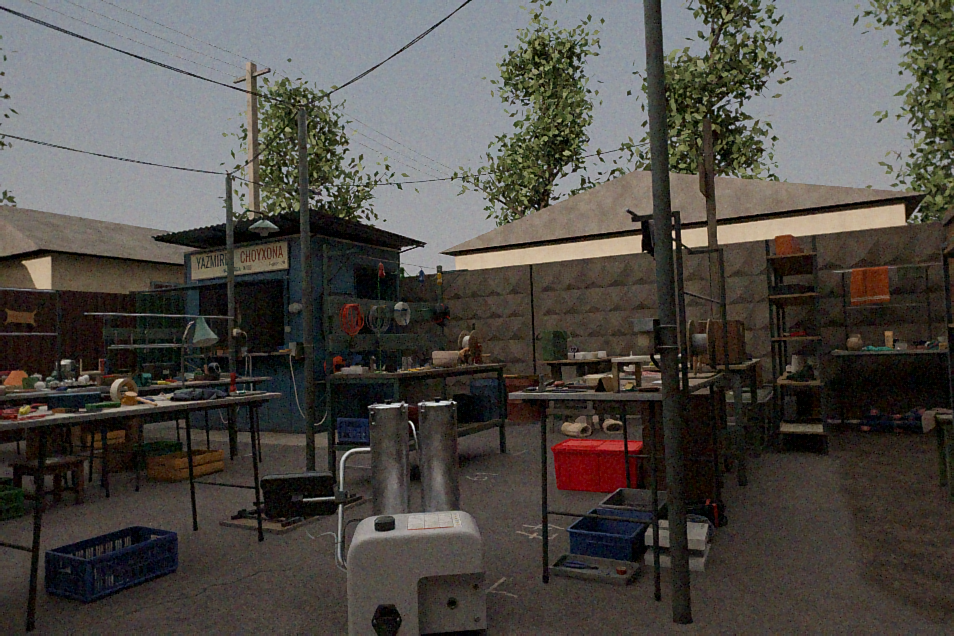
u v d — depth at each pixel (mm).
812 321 6696
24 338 7109
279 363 7494
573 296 7981
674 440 2100
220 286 7648
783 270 6080
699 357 3186
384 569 1965
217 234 7906
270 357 7567
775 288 5159
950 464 3572
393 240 8460
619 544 2674
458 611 2037
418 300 9110
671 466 2101
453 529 2004
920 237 6259
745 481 3969
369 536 1974
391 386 8703
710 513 3156
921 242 6252
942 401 6157
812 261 5415
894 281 6342
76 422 2366
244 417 7761
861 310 6474
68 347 7515
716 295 5153
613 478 3910
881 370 6391
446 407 2443
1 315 6939
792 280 6791
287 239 7470
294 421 7360
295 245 7406
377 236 8170
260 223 6238
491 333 8514
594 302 7831
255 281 7103
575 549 2768
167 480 4775
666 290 2121
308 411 4284
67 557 2503
